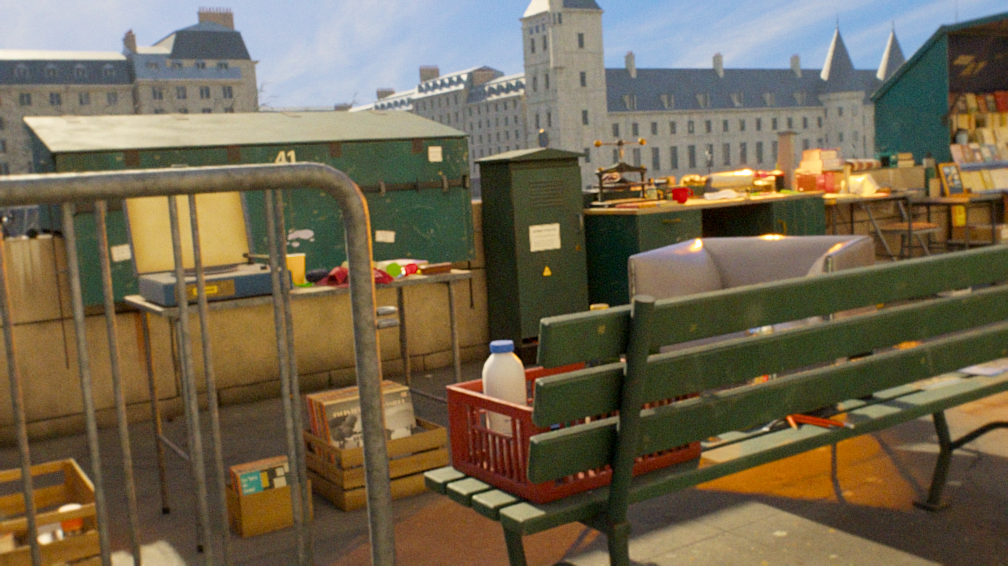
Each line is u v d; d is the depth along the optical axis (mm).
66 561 2669
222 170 1322
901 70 7818
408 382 3621
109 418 4467
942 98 7571
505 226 5261
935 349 2136
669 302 1649
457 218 5156
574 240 5400
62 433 4363
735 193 5901
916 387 2383
